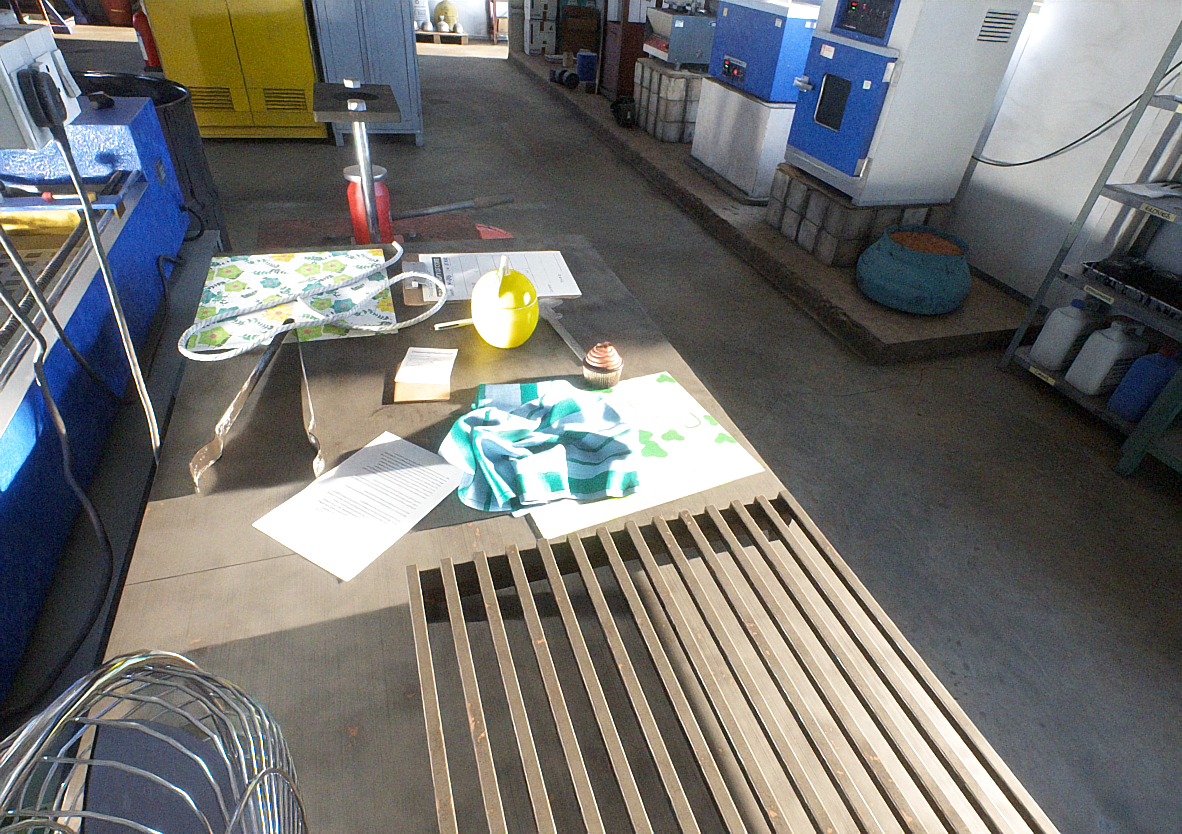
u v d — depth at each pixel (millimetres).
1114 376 2473
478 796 528
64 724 181
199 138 1984
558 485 807
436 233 1902
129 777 244
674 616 613
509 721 580
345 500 775
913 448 2307
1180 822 1347
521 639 647
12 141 622
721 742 581
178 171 1883
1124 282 2467
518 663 626
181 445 828
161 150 1640
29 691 763
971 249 3395
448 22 8641
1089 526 2058
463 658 559
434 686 537
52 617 841
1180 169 2452
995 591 1806
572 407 907
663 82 4843
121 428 1140
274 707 572
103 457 1079
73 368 1008
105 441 1110
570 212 3910
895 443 2321
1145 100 2161
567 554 677
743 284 3299
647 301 3049
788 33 3555
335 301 1157
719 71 4205
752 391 2510
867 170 3033
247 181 3847
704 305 3068
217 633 624
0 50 590
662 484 845
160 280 1483
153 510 739
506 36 9271
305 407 911
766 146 3815
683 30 4735
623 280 3210
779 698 620
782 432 2314
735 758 520
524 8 7682
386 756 547
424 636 573
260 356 1002
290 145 4476
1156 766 1439
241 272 1214
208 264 1663
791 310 3108
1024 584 1836
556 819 520
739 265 3491
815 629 620
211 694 291
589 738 574
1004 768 523
